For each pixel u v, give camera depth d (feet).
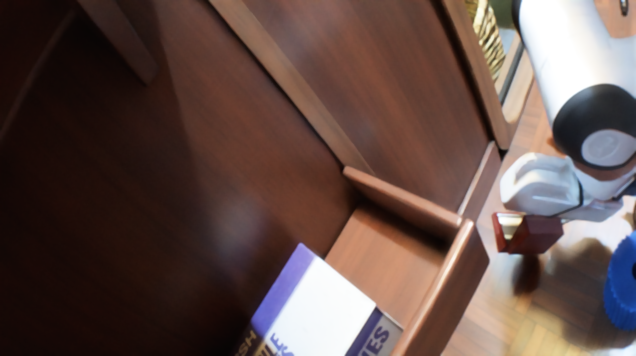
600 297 1.252
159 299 1.066
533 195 1.210
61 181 0.822
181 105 0.990
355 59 1.300
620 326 1.068
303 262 1.152
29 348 0.808
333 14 1.206
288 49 1.142
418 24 1.448
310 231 1.353
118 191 0.930
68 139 0.814
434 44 1.531
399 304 1.084
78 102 0.811
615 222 1.349
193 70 0.986
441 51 1.568
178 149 1.013
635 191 0.924
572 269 1.443
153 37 0.896
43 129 0.763
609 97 0.614
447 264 0.869
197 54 0.982
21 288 0.779
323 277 1.063
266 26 1.082
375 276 1.203
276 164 1.211
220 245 1.156
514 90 2.213
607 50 0.633
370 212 1.373
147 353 1.071
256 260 1.247
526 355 1.412
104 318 0.963
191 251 1.101
